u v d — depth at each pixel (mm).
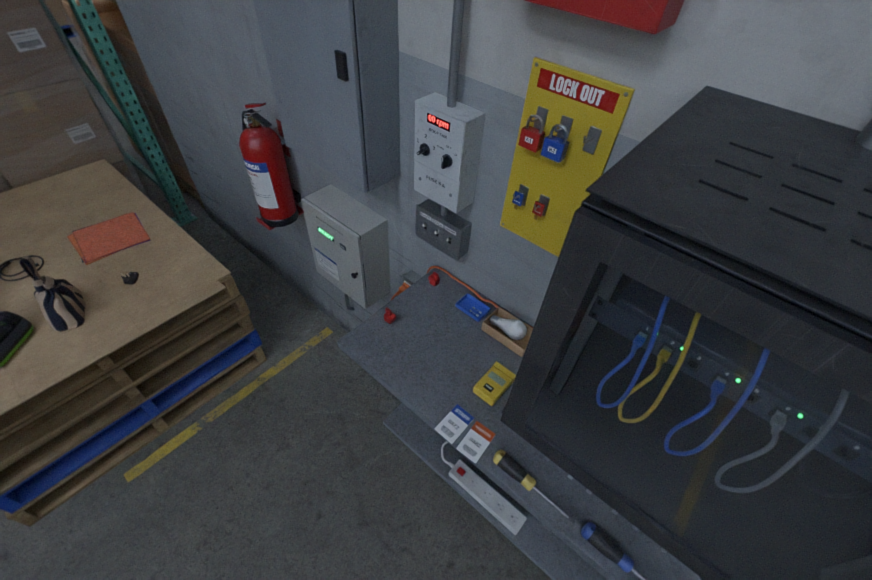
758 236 386
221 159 2143
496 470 930
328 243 1520
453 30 834
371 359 1110
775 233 391
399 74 1043
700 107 583
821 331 336
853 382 341
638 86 706
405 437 1431
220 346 1865
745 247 374
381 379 1072
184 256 1743
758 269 359
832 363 343
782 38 561
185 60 1806
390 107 1079
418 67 992
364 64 949
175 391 1836
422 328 1190
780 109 594
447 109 936
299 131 1226
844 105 556
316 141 1194
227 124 1870
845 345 330
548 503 889
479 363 1120
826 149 516
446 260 1327
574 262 464
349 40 896
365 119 1035
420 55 969
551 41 760
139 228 1836
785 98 591
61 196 1970
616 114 745
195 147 2305
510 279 1175
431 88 1000
